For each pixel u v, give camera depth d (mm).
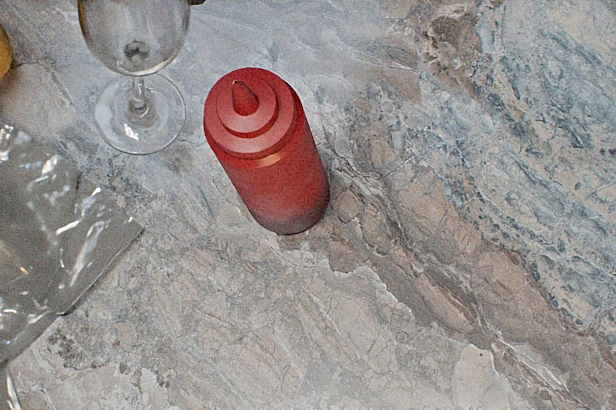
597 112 828
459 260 813
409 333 804
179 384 812
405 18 860
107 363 820
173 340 819
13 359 828
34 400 819
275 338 812
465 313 803
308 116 849
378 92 848
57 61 880
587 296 798
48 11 890
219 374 810
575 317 795
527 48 845
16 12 893
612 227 807
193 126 856
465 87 842
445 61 849
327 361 805
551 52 842
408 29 857
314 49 861
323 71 856
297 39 864
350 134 843
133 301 829
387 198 828
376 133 841
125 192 849
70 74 876
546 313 798
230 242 832
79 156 859
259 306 819
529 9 852
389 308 809
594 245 806
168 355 817
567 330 794
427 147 834
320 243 825
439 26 855
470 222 818
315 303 816
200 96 861
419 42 854
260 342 813
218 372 811
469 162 829
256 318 817
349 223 827
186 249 834
